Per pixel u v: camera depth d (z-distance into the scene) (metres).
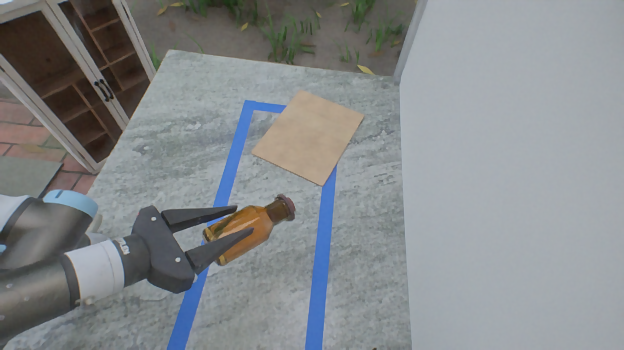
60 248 0.471
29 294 0.370
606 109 0.293
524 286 0.364
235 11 2.476
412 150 0.842
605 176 0.285
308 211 0.841
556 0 0.378
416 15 0.936
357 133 0.987
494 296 0.415
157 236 0.475
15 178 1.709
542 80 0.376
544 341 0.332
